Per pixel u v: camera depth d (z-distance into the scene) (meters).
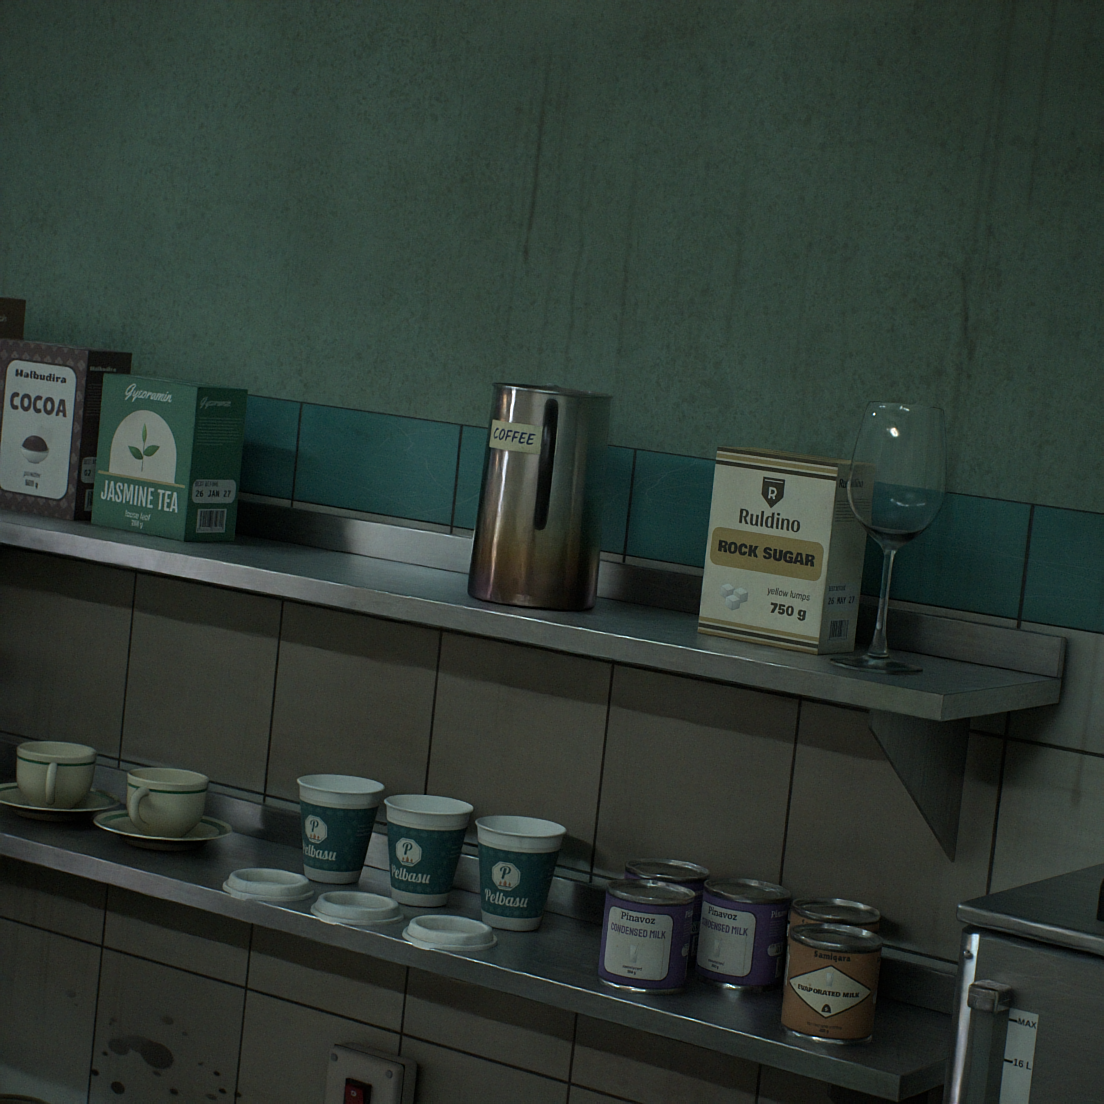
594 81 2.610
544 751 2.655
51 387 2.811
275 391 2.833
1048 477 2.361
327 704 2.802
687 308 2.557
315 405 2.804
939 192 2.413
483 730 2.695
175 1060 2.924
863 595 2.461
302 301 2.811
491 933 2.480
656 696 2.584
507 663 2.677
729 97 2.529
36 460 2.824
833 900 2.427
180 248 2.900
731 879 2.468
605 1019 2.345
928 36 2.416
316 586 2.511
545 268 2.645
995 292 2.385
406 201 2.735
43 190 3.008
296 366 2.817
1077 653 2.349
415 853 2.585
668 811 2.579
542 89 2.643
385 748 2.762
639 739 2.595
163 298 2.915
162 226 2.914
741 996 2.388
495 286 2.677
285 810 2.808
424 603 2.444
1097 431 2.335
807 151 2.485
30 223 3.020
